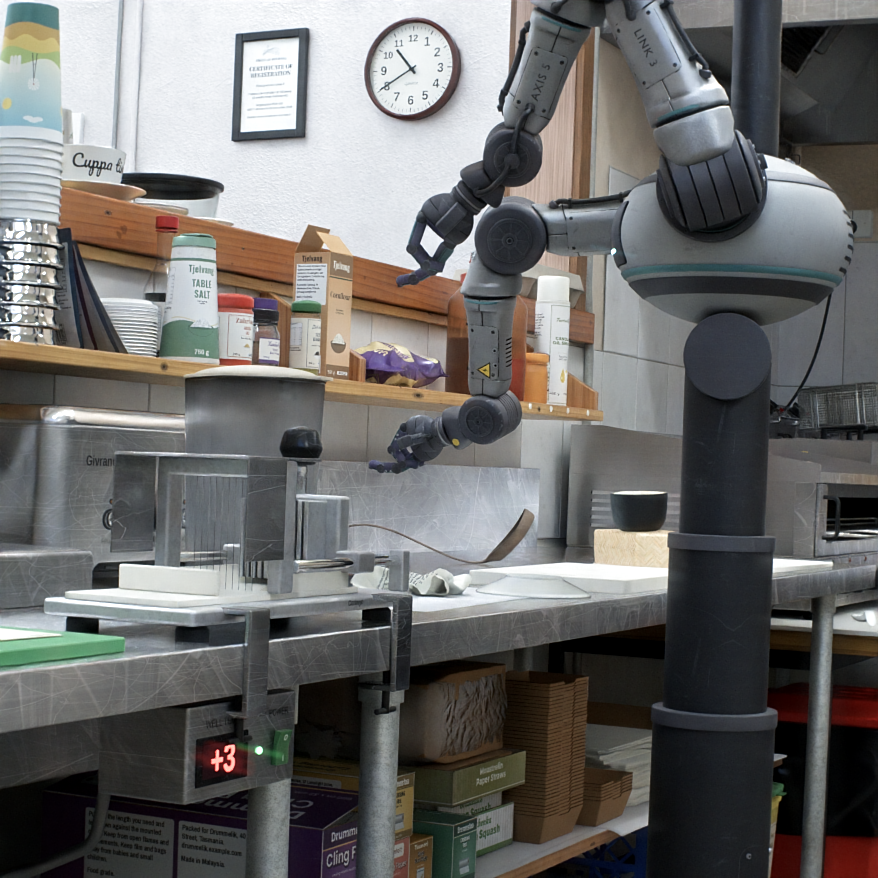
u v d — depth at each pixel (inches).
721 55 187.74
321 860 78.13
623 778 107.98
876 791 148.80
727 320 78.12
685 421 80.43
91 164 101.84
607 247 87.97
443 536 135.83
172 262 98.59
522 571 98.70
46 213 87.76
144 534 67.34
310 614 66.91
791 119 215.11
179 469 67.44
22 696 51.29
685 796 78.51
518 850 98.16
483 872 92.40
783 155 211.97
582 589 91.74
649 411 178.24
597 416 145.58
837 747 150.04
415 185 236.91
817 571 125.72
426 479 133.13
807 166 215.50
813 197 77.09
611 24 73.67
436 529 134.79
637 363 175.04
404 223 237.45
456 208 76.98
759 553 79.05
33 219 87.37
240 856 79.79
